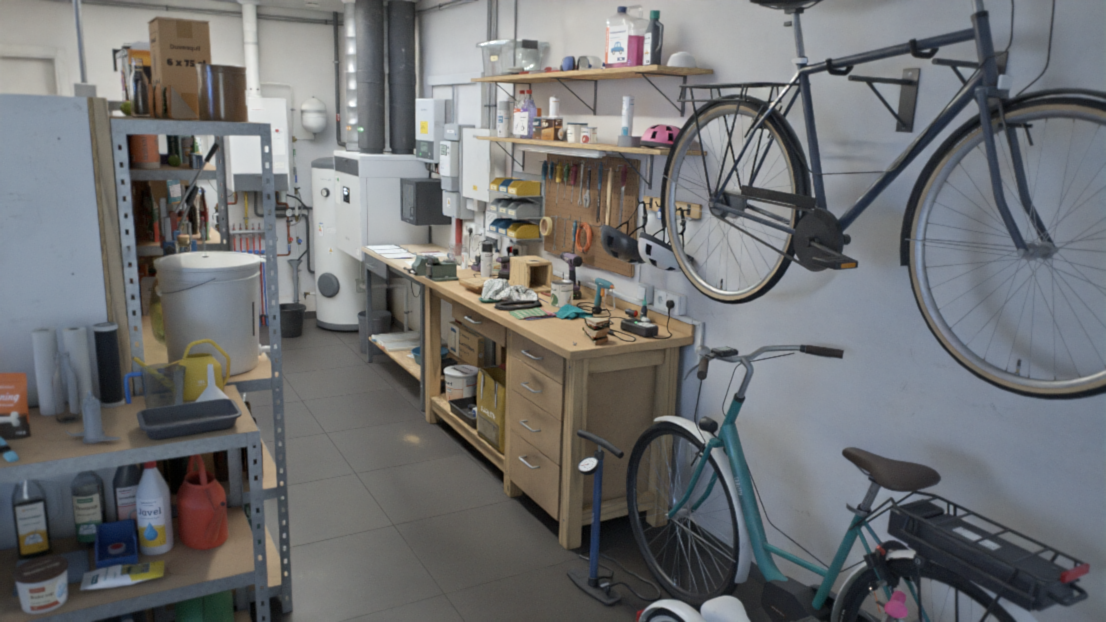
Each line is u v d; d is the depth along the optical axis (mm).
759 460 3217
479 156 5019
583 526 3689
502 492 3999
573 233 4198
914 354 2558
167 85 2709
